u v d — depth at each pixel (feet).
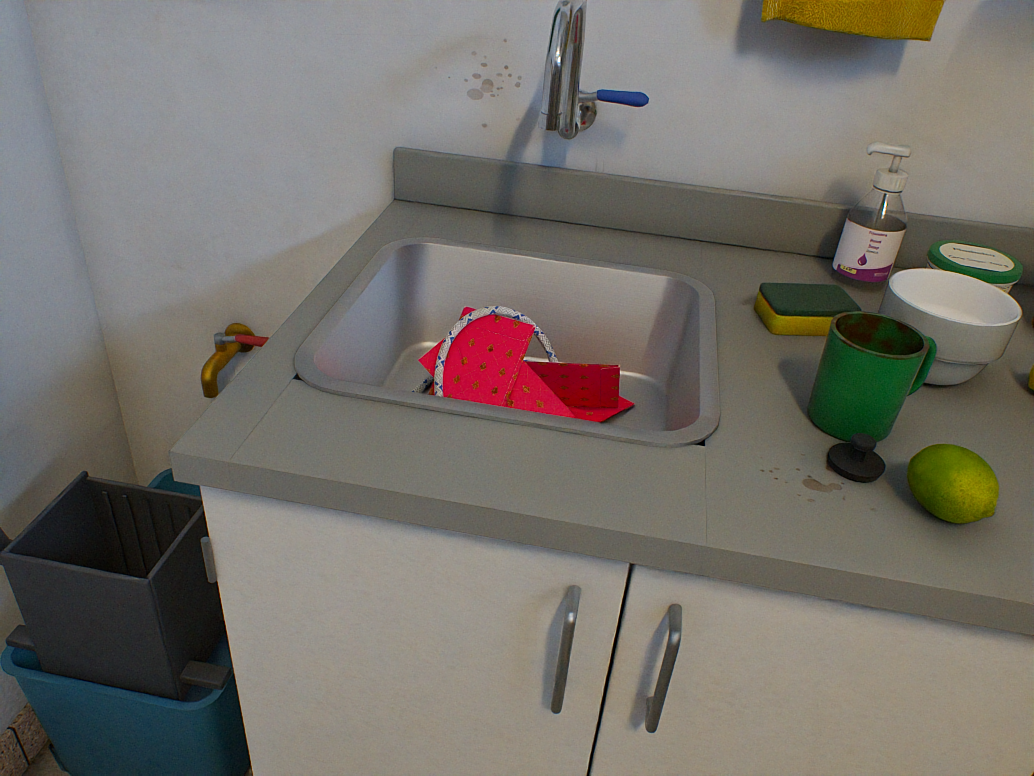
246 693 2.768
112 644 3.477
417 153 3.564
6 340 3.834
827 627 2.138
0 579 4.048
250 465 2.094
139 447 4.964
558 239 3.457
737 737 2.437
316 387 2.402
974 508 1.995
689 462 2.237
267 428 2.228
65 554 3.676
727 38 3.194
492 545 2.195
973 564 1.980
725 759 2.502
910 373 2.234
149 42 3.612
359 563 2.326
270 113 3.688
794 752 2.428
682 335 3.202
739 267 3.350
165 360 4.564
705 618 2.199
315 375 2.436
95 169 3.999
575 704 2.490
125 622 3.377
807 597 2.095
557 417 2.345
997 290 2.668
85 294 4.342
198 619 3.704
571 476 2.150
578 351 3.406
